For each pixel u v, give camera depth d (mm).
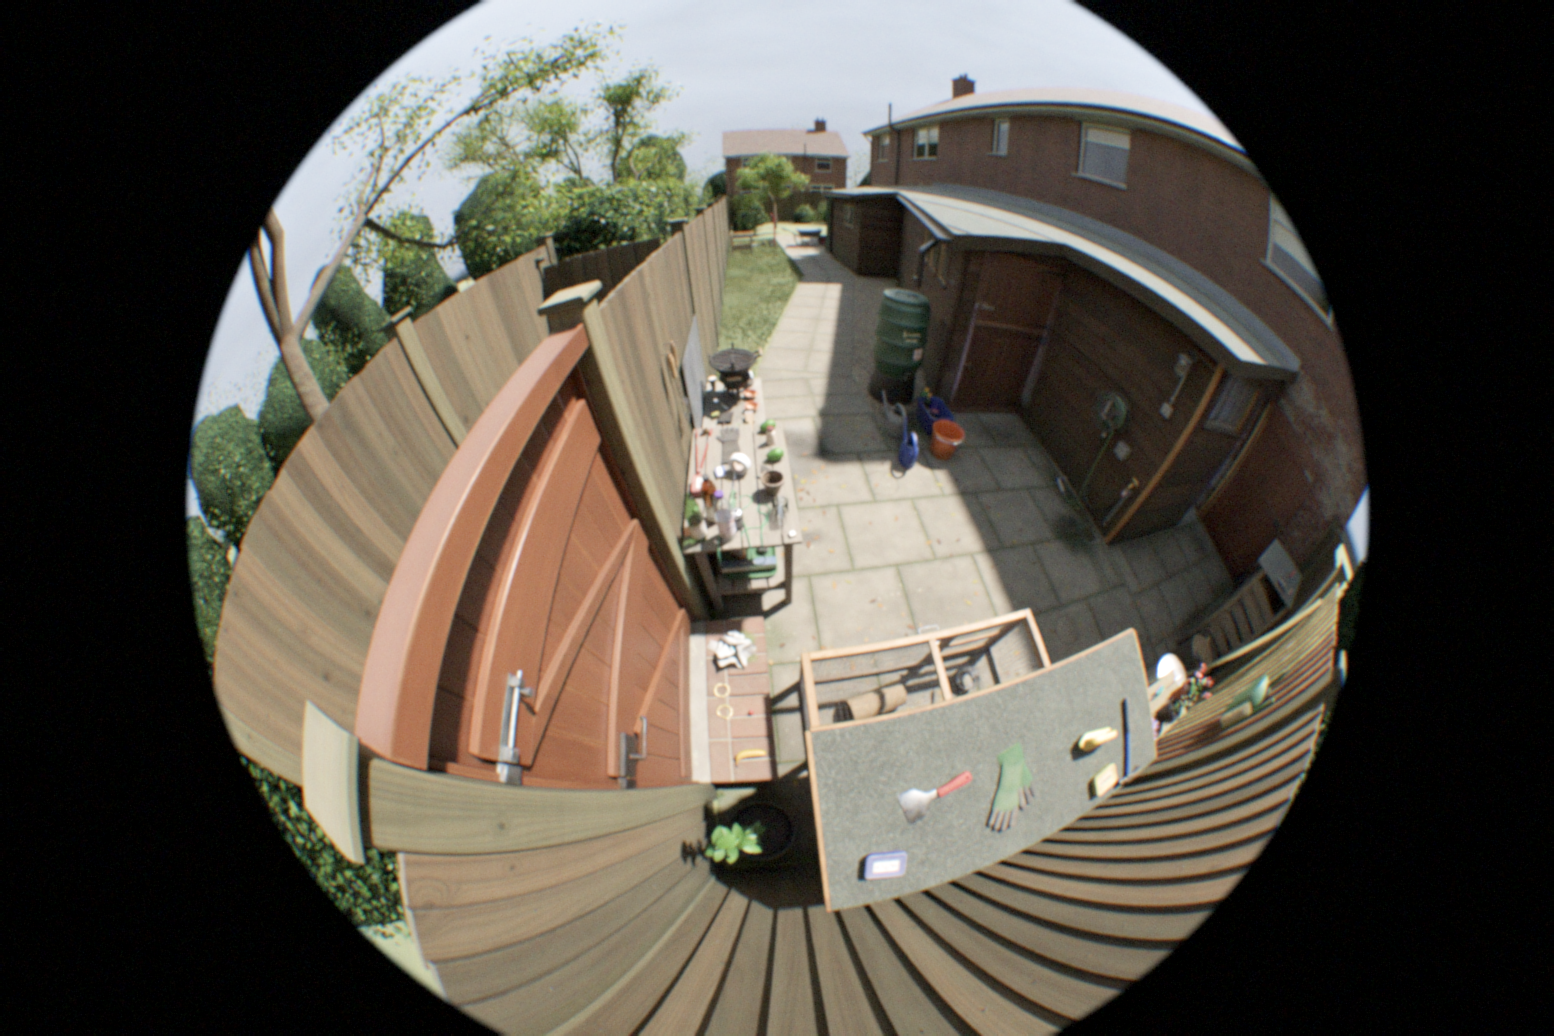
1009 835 625
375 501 787
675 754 1269
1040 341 2811
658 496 1319
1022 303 2515
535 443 644
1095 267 1682
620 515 1122
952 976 194
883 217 5904
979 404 3439
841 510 2689
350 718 449
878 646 1534
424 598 269
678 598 1741
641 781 883
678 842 871
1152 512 2020
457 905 104
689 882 825
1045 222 2685
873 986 230
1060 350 2602
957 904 500
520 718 443
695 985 258
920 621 2105
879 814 721
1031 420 3282
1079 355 2366
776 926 591
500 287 1478
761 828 1116
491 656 417
